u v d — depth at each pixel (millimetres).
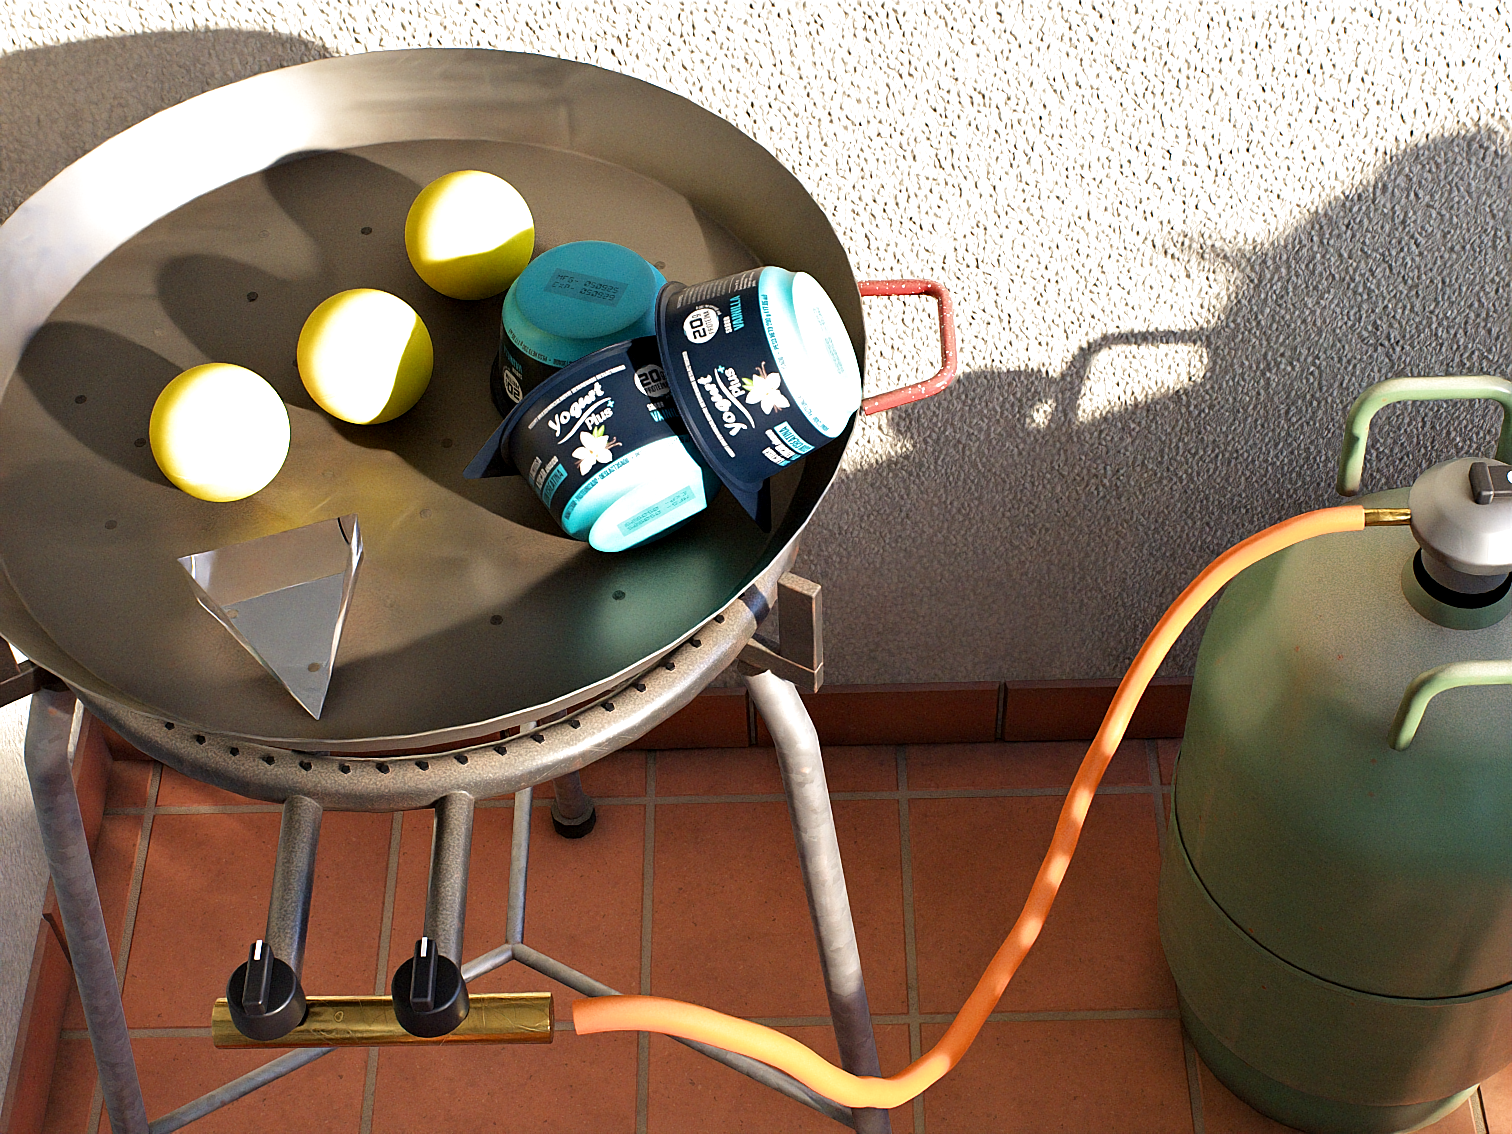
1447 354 1730
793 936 1965
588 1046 1909
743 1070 1555
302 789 1130
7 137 1572
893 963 1947
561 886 2002
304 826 1122
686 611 1137
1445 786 1494
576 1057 1903
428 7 1495
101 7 1494
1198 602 1504
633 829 2035
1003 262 1660
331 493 1190
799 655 1186
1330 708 1514
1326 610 1537
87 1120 1882
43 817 1280
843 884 1338
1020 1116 1859
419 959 1036
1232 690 1579
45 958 1893
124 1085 1474
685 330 1099
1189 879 1712
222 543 1172
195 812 2061
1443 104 1557
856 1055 1448
